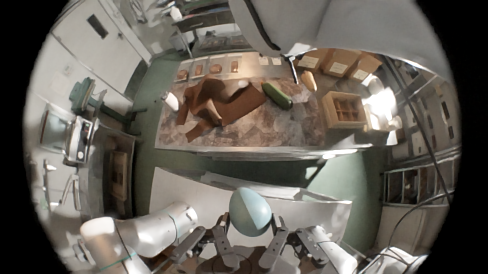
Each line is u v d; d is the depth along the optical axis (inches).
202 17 36.28
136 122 59.43
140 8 30.44
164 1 30.96
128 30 39.84
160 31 53.71
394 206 23.70
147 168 51.05
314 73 19.09
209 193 18.07
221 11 34.39
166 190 18.55
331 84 18.25
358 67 14.55
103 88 37.27
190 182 18.74
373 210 34.45
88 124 22.22
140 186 48.66
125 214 37.11
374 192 37.41
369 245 27.16
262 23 2.45
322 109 17.05
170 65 69.74
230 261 2.48
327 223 14.80
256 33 3.08
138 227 7.27
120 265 2.48
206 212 17.23
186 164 50.28
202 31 61.46
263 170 47.35
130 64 53.40
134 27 41.99
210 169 49.01
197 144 17.02
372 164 41.82
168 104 16.39
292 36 2.19
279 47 2.98
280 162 47.62
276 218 5.38
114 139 49.39
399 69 20.86
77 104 20.20
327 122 16.19
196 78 20.53
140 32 48.16
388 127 13.94
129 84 57.11
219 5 37.33
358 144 14.94
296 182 44.86
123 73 49.65
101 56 28.68
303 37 2.21
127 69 52.09
